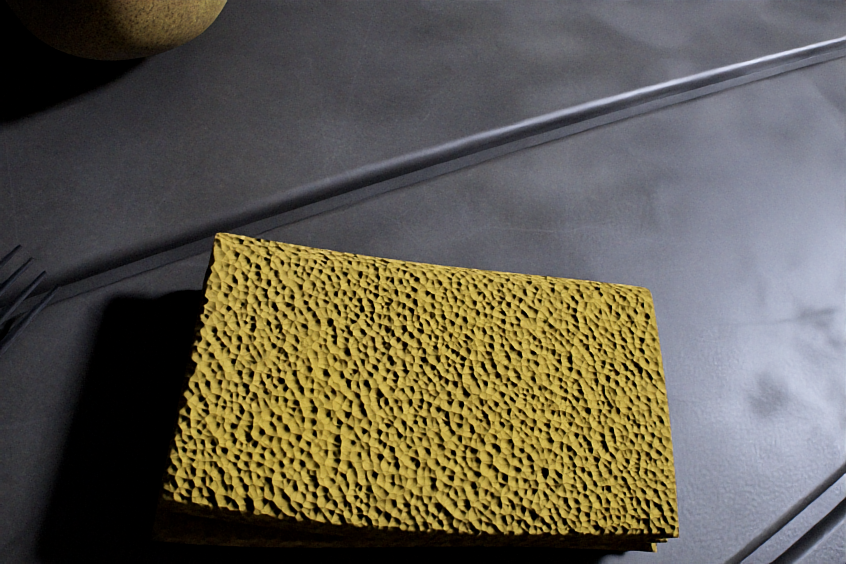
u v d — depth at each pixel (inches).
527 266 8.44
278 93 9.11
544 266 8.48
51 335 6.84
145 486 6.29
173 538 5.74
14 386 6.49
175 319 7.21
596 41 11.04
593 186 9.33
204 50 9.27
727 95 11.06
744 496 7.40
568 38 10.92
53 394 6.54
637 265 8.78
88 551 5.88
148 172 8.09
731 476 7.50
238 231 8.19
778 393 8.20
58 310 6.99
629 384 6.86
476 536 5.88
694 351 8.28
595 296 7.36
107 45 7.40
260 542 5.87
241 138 8.60
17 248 6.94
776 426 7.95
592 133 9.87
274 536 5.88
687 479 7.38
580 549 6.77
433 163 9.23
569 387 6.72
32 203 7.57
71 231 7.49
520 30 10.78
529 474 6.20
